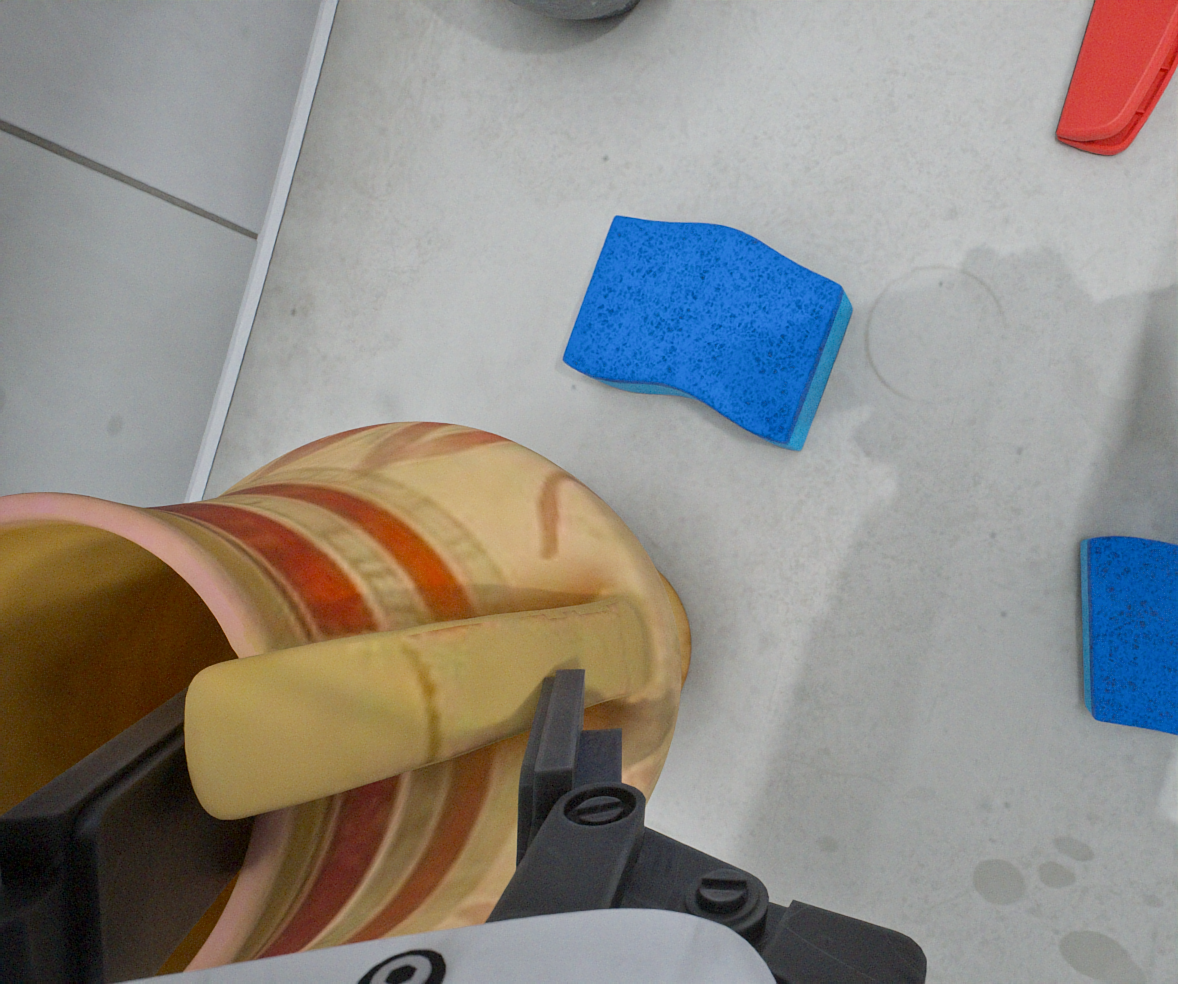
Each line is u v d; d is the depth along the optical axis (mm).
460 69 317
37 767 157
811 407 275
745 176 295
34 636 152
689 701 288
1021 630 270
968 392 277
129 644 179
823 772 279
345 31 327
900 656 276
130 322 289
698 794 286
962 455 276
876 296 284
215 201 305
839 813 277
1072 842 264
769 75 295
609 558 182
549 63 311
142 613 179
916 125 285
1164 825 259
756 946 86
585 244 305
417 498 166
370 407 317
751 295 263
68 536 133
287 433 323
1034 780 267
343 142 325
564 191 307
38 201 257
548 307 306
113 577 159
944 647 274
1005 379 275
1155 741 261
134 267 286
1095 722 264
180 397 312
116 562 155
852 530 281
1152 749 261
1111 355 269
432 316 314
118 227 279
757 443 289
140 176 281
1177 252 267
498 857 160
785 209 292
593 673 149
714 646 288
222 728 93
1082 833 263
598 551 181
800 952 84
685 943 65
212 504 144
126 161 276
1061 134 270
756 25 297
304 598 130
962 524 275
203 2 286
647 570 198
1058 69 277
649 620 186
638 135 303
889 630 277
